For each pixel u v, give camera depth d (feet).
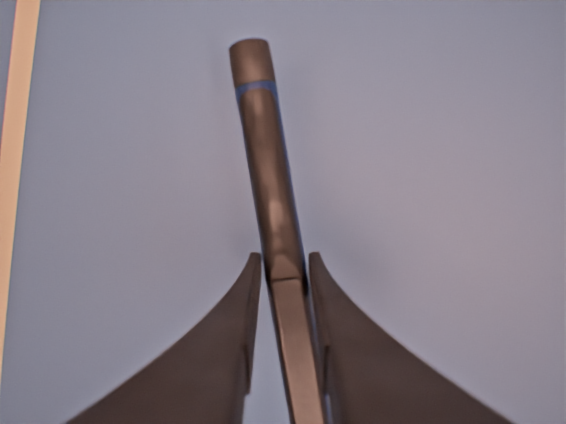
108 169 0.731
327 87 0.666
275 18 0.661
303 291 0.475
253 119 0.485
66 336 0.789
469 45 0.631
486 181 0.655
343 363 0.294
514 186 0.650
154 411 0.248
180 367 0.292
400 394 0.259
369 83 0.657
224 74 0.683
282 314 0.476
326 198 0.690
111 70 0.706
